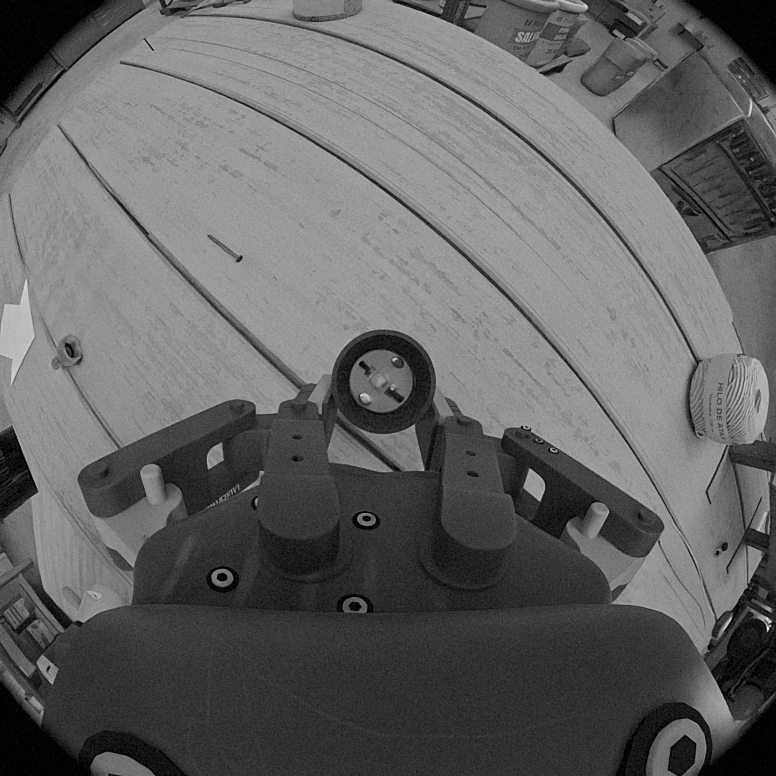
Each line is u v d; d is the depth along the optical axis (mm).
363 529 52
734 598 368
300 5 163
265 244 220
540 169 240
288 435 68
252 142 211
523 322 245
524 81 233
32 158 144
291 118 213
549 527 78
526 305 244
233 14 177
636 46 611
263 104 208
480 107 236
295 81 209
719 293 278
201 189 210
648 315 260
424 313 236
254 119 209
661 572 289
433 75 225
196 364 220
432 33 217
